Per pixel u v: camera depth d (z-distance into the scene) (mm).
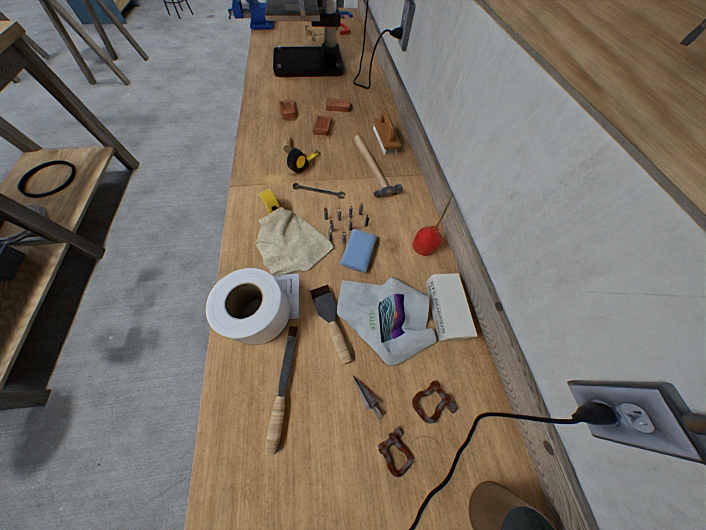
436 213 717
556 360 396
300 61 1050
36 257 1313
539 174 392
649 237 265
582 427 362
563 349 381
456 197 642
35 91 2392
